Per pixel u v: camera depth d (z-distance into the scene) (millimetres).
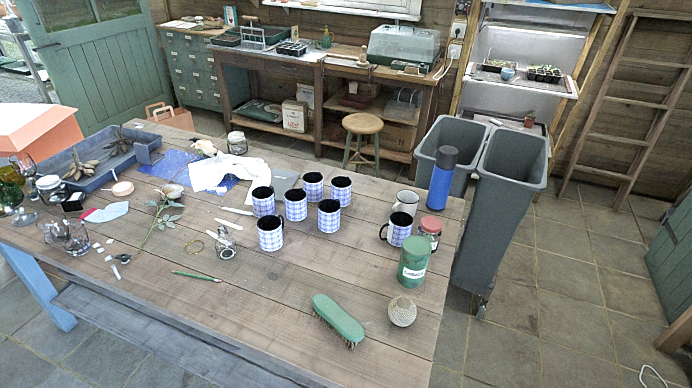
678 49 2337
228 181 1537
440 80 2945
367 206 1432
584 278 2203
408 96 2941
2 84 4396
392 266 1182
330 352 939
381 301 1071
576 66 2553
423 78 2491
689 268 1887
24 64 4084
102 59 3118
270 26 3283
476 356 1780
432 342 970
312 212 1391
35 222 1301
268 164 1658
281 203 1430
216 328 984
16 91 4238
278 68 2895
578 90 2435
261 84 3731
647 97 2539
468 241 1775
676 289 1941
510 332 1892
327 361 919
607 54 2492
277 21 3284
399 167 3158
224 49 2955
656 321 1972
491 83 2448
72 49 2873
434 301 1076
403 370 906
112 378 1643
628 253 2388
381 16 2801
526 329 1910
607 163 2877
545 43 2582
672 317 1944
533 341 1855
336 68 2673
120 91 3352
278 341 959
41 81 3586
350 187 1390
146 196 1441
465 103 3029
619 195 2714
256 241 1256
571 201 2832
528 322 1944
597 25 2383
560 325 1935
